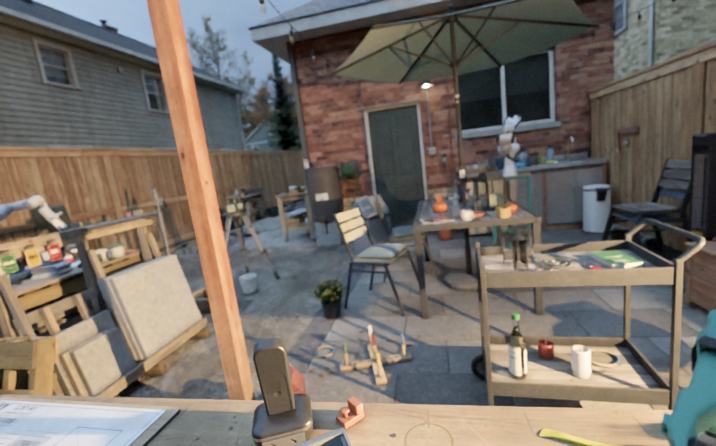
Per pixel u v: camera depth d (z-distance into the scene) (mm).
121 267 2811
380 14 5115
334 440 468
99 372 2101
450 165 5674
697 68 3045
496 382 1529
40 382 1774
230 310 1663
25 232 4893
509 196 5032
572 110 5191
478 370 1987
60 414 705
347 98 5786
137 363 2413
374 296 3414
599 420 535
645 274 1297
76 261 2874
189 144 1512
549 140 5328
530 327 2491
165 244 5335
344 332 2760
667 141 3537
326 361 2382
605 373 1559
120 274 2451
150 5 1425
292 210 11975
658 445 481
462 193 3343
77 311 2494
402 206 6042
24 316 1937
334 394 2030
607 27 4913
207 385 2273
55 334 2041
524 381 1572
